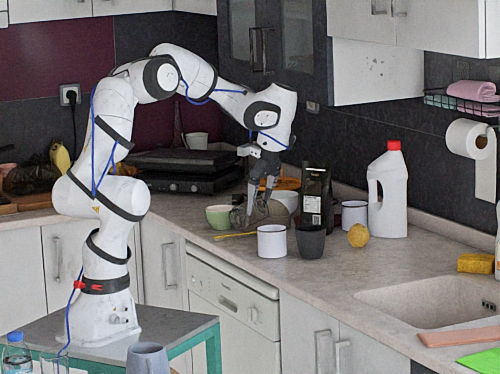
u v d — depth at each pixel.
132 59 4.741
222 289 3.648
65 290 4.152
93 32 4.652
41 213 4.094
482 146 3.341
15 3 4.173
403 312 3.196
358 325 2.921
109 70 4.708
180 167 4.289
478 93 3.267
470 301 3.180
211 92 3.304
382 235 3.631
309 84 3.594
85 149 3.051
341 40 3.490
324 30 3.473
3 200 4.109
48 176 4.655
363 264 3.369
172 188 4.267
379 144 3.910
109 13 4.330
